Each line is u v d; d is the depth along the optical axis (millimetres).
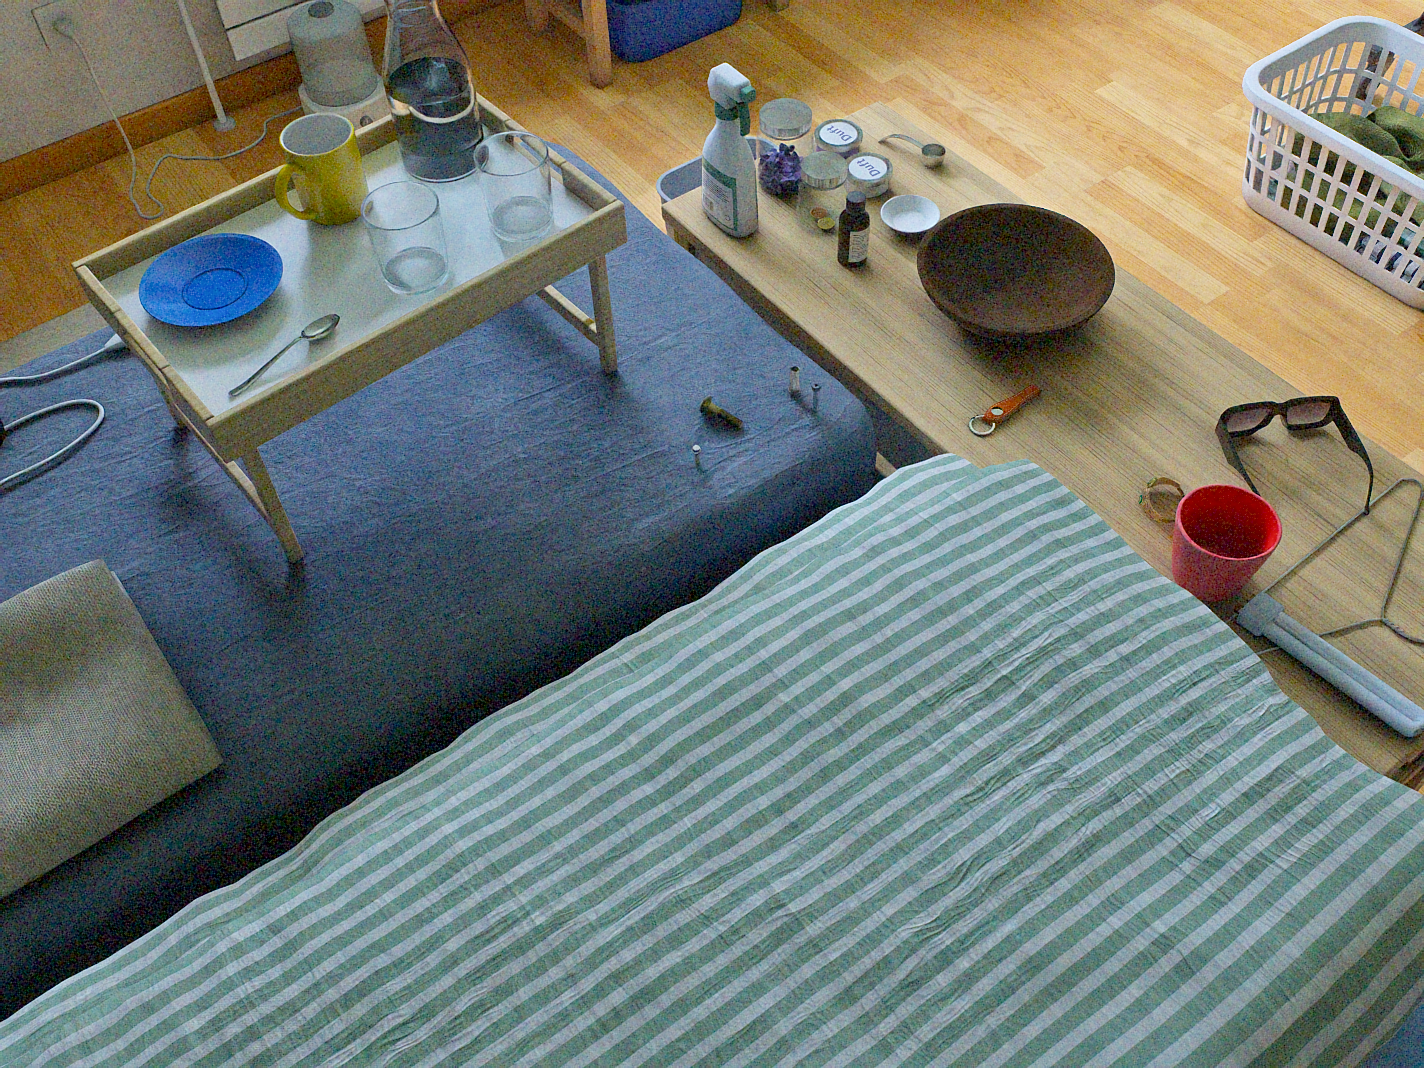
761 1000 1033
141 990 1060
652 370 1657
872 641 1232
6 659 1339
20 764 1281
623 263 1786
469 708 1406
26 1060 1032
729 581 1375
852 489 1611
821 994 1031
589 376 1654
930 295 1713
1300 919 1056
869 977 1040
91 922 1258
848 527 1390
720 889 1087
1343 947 1045
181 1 2669
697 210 1942
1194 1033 1005
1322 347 2380
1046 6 3102
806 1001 1029
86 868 1261
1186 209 2630
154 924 1314
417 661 1396
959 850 1100
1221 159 2726
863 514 1402
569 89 2946
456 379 1655
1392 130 2531
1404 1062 1122
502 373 1660
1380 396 2302
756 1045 1015
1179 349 1736
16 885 1228
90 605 1376
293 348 1376
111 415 1633
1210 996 1022
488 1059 1008
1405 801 1127
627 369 1659
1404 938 1062
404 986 1043
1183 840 1110
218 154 2832
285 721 1355
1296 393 1682
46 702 1334
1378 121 2560
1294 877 1080
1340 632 1457
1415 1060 1126
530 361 1672
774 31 3068
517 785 1162
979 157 2753
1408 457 2214
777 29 3073
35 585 1377
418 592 1455
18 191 2758
